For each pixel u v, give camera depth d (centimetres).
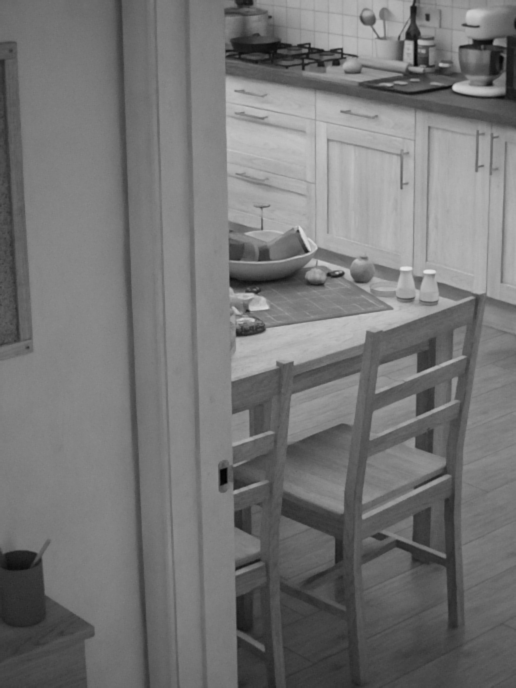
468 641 394.8
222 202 237.6
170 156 228.6
